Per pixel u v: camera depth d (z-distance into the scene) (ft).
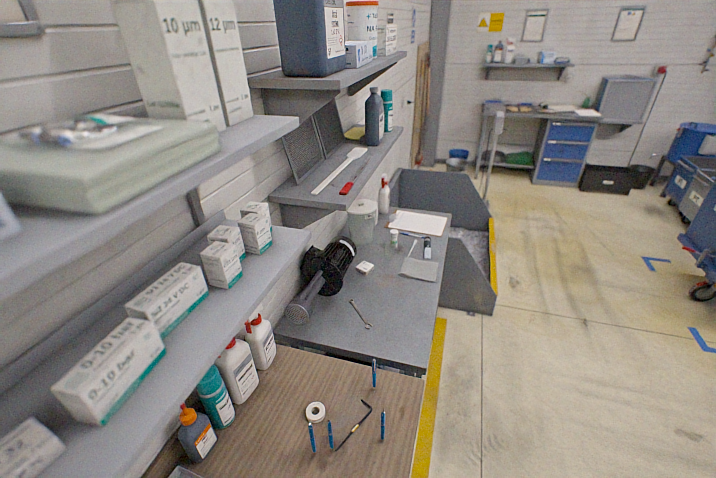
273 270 2.429
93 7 1.863
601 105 13.219
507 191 14.190
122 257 2.230
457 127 16.083
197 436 2.774
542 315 8.265
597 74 13.547
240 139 1.954
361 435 3.063
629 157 14.672
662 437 5.825
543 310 8.405
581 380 6.770
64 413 1.561
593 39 13.041
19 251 1.017
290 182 4.100
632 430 5.935
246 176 3.399
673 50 12.546
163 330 1.910
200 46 1.852
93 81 1.914
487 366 7.093
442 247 5.787
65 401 1.449
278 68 3.701
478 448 5.747
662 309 8.338
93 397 1.441
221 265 2.161
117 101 2.059
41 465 1.357
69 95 1.809
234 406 3.325
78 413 1.489
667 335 7.663
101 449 1.424
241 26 3.028
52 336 1.835
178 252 2.605
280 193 3.841
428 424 6.106
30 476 1.330
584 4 12.612
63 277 1.903
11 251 1.018
